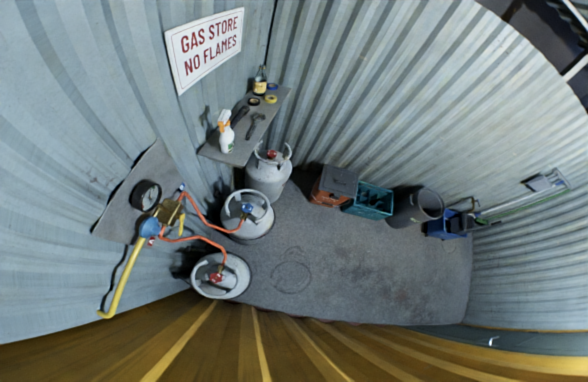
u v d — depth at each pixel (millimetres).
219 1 348
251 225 1129
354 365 589
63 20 97
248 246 1716
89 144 280
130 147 423
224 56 573
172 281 1022
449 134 1114
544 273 922
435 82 822
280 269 1667
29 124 151
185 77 457
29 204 189
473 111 873
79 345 234
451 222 1887
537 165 941
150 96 402
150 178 527
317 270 1709
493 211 1758
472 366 418
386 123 1249
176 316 728
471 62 616
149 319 613
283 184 1482
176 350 420
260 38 788
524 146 878
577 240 690
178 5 261
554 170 835
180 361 377
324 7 628
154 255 724
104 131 314
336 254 1803
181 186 755
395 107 1105
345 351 747
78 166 285
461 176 1445
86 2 98
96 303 394
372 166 1747
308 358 593
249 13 520
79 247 314
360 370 537
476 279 1748
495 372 292
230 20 452
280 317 1279
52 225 246
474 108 855
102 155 325
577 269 579
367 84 1016
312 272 1694
